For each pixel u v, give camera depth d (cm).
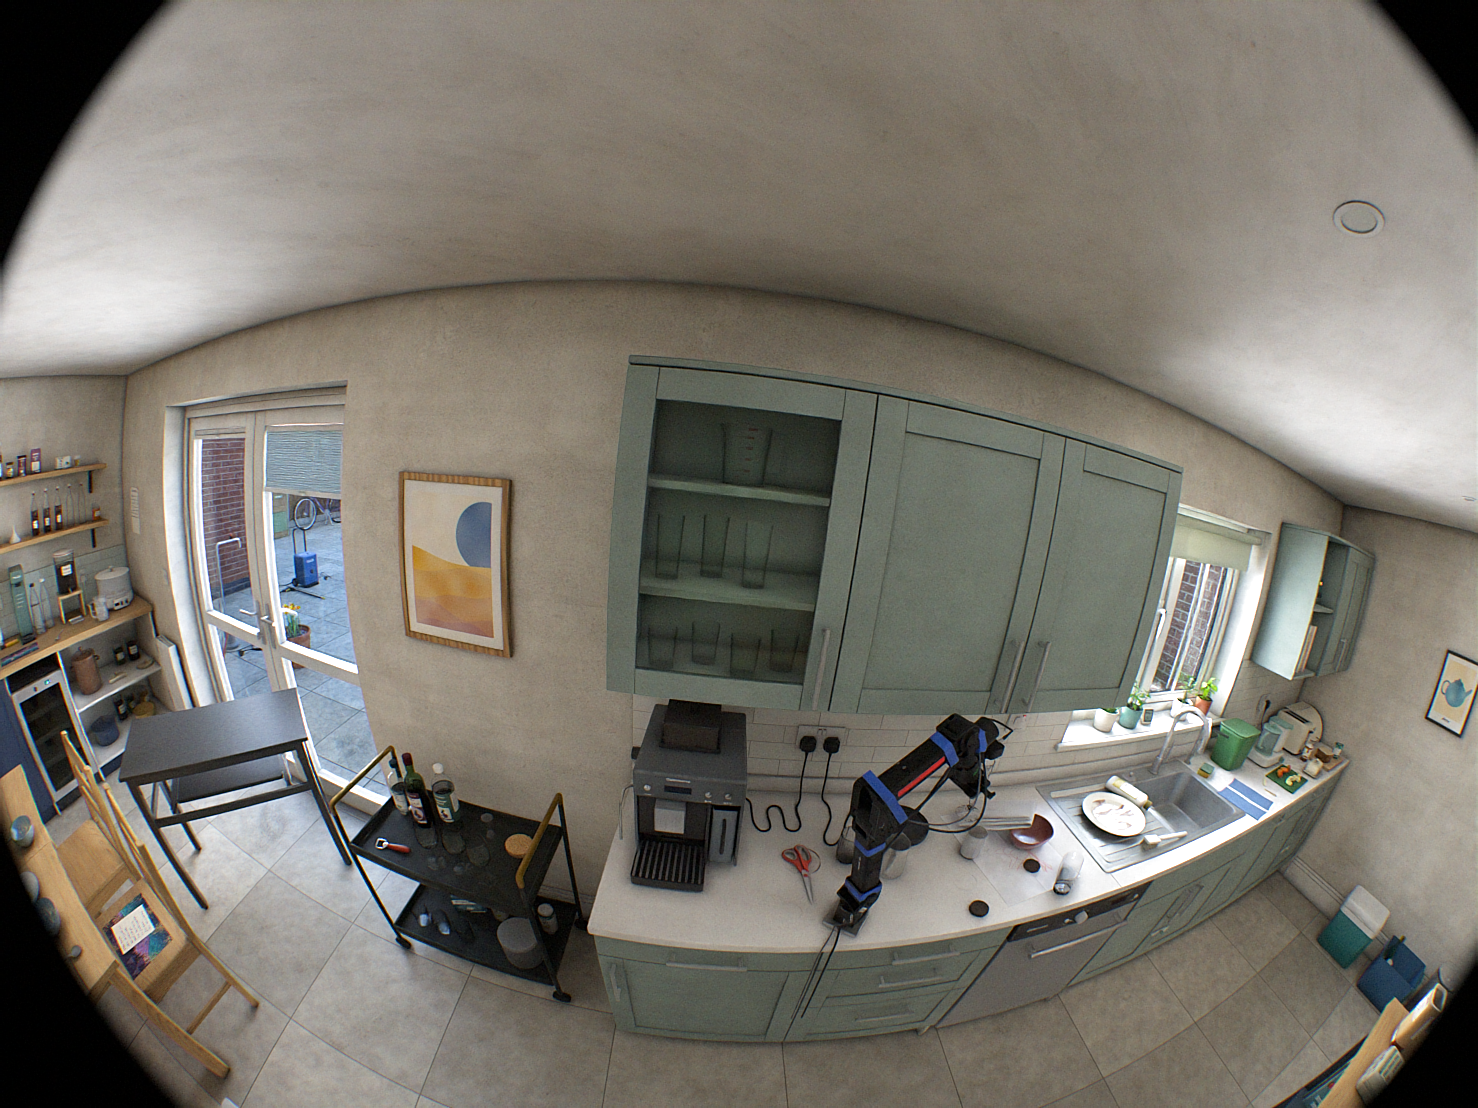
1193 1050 53.8
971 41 24.3
